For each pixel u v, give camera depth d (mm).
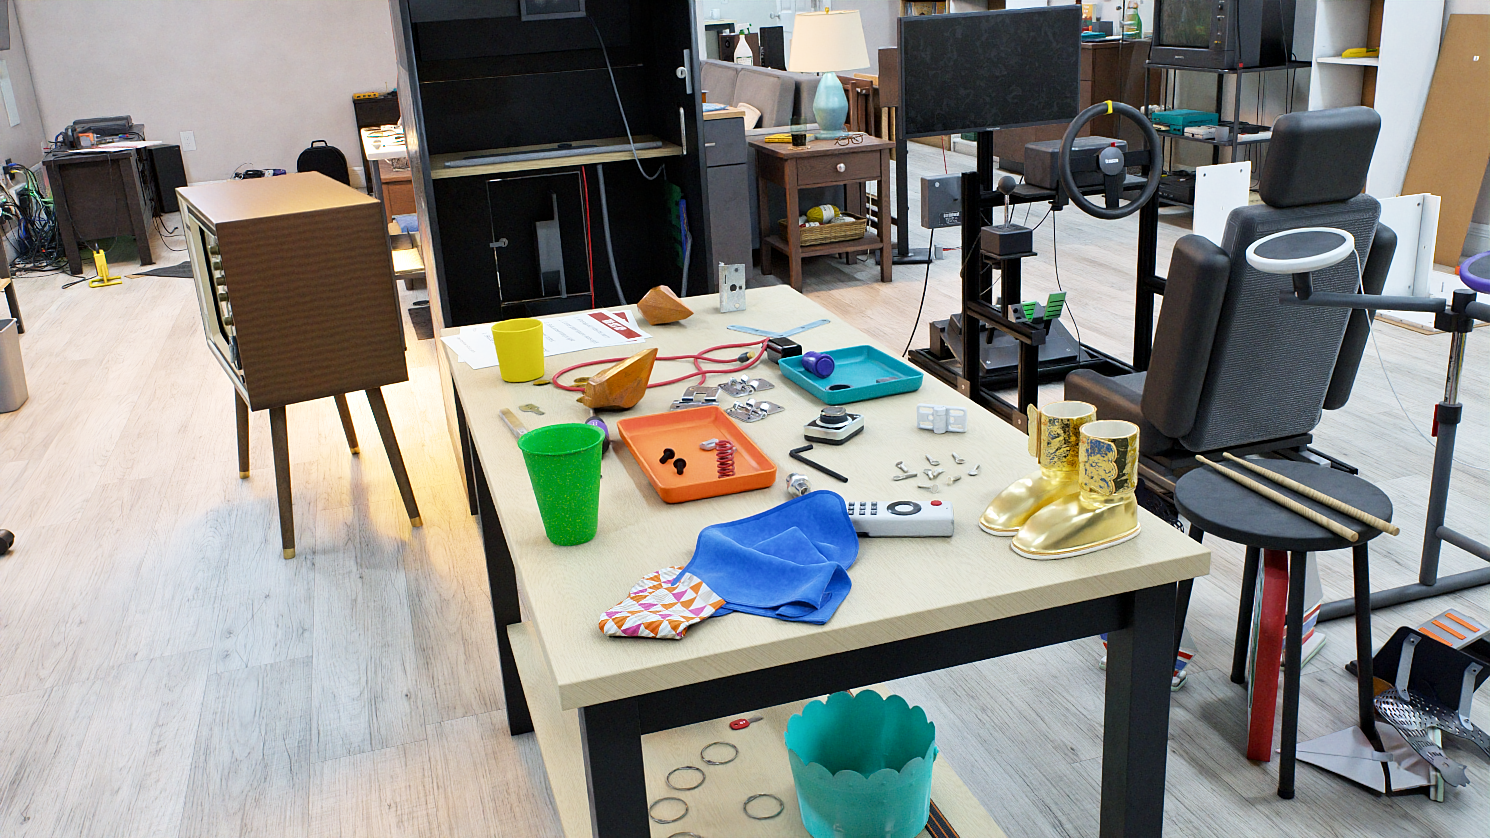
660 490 1334
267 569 3022
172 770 2247
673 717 1090
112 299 5968
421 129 2849
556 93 3427
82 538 3266
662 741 1852
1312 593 2382
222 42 8489
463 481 3286
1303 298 2482
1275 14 5674
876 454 1443
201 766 2253
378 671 2535
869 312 4943
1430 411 3569
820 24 5169
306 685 2499
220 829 2078
